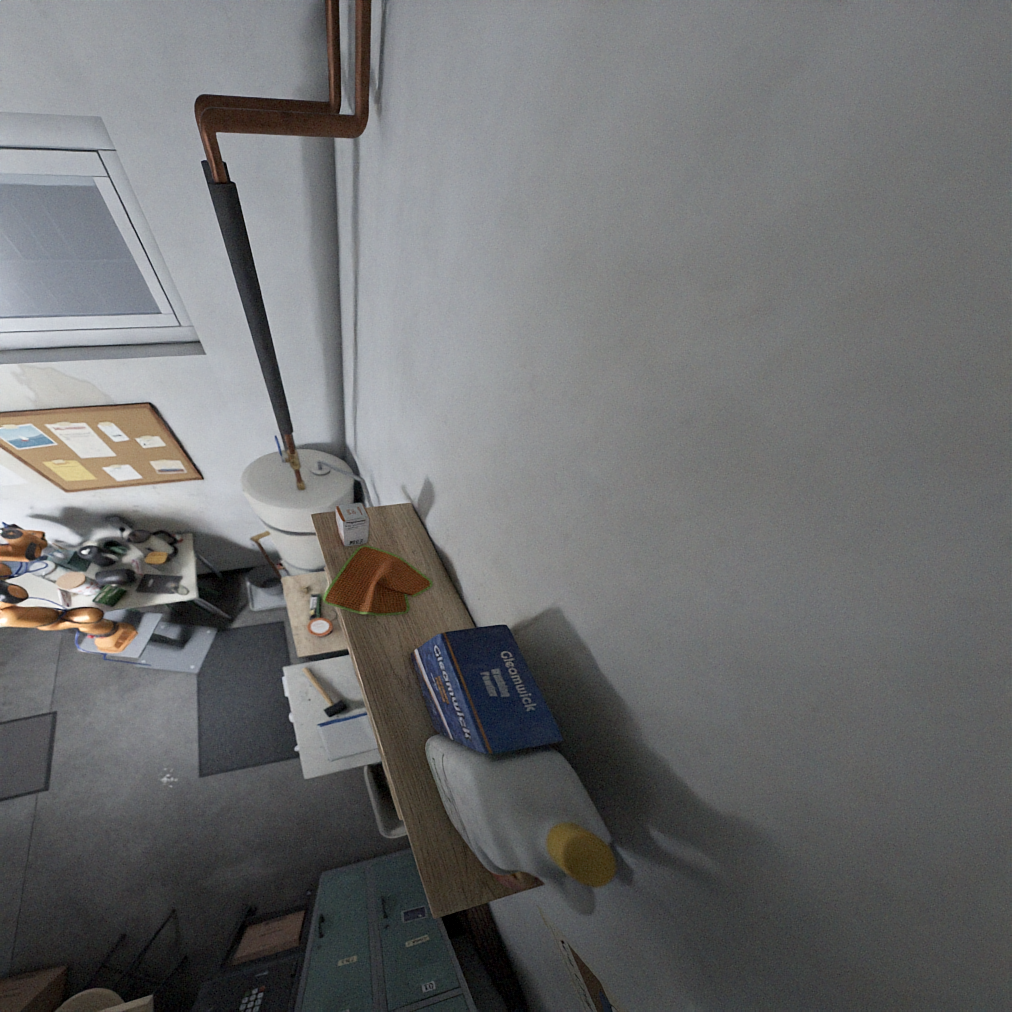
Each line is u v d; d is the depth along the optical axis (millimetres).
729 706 249
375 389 851
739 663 234
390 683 588
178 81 571
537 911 776
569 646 404
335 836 1784
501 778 325
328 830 1796
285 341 1012
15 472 1287
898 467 151
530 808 303
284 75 585
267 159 671
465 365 448
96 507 1565
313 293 907
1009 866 152
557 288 288
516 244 316
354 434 1243
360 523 652
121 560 1793
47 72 542
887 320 144
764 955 276
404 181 466
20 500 1431
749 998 301
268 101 525
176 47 542
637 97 202
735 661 236
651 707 315
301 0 525
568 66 233
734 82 165
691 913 338
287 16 535
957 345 131
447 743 459
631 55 200
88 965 1501
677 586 261
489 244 348
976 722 150
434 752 470
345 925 1269
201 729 2017
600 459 294
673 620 271
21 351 967
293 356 1061
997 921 160
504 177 308
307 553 1613
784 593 201
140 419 1161
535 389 343
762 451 193
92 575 1737
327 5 461
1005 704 142
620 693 347
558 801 306
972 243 123
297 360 1076
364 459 1199
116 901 1613
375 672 597
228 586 2541
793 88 150
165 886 1649
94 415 1115
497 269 347
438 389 537
